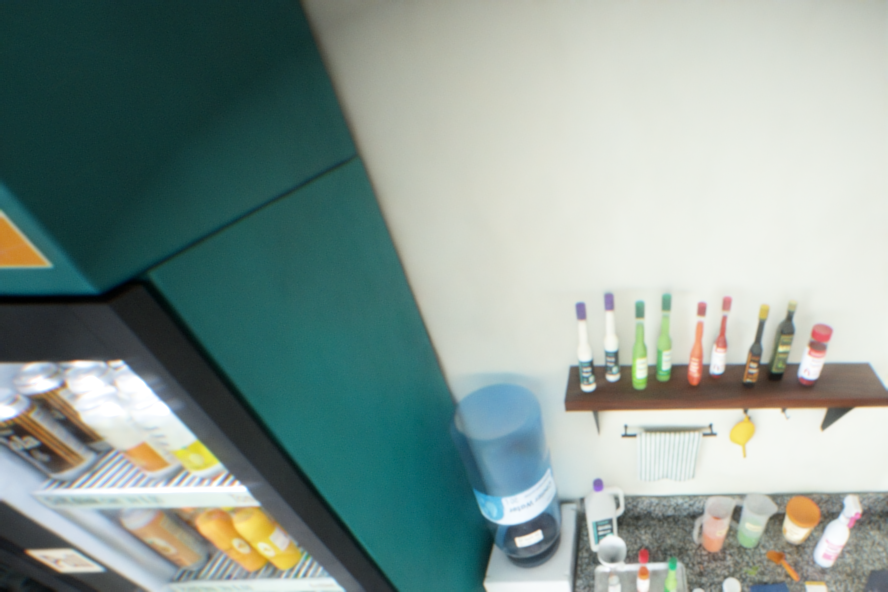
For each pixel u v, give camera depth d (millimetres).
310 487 620
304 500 597
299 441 589
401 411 851
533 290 929
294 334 583
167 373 425
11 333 392
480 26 646
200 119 459
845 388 1000
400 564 840
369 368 749
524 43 660
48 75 339
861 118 734
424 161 762
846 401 981
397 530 831
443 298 937
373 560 760
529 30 650
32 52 330
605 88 699
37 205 332
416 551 903
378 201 804
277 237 557
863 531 1413
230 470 521
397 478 833
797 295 951
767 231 857
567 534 1309
